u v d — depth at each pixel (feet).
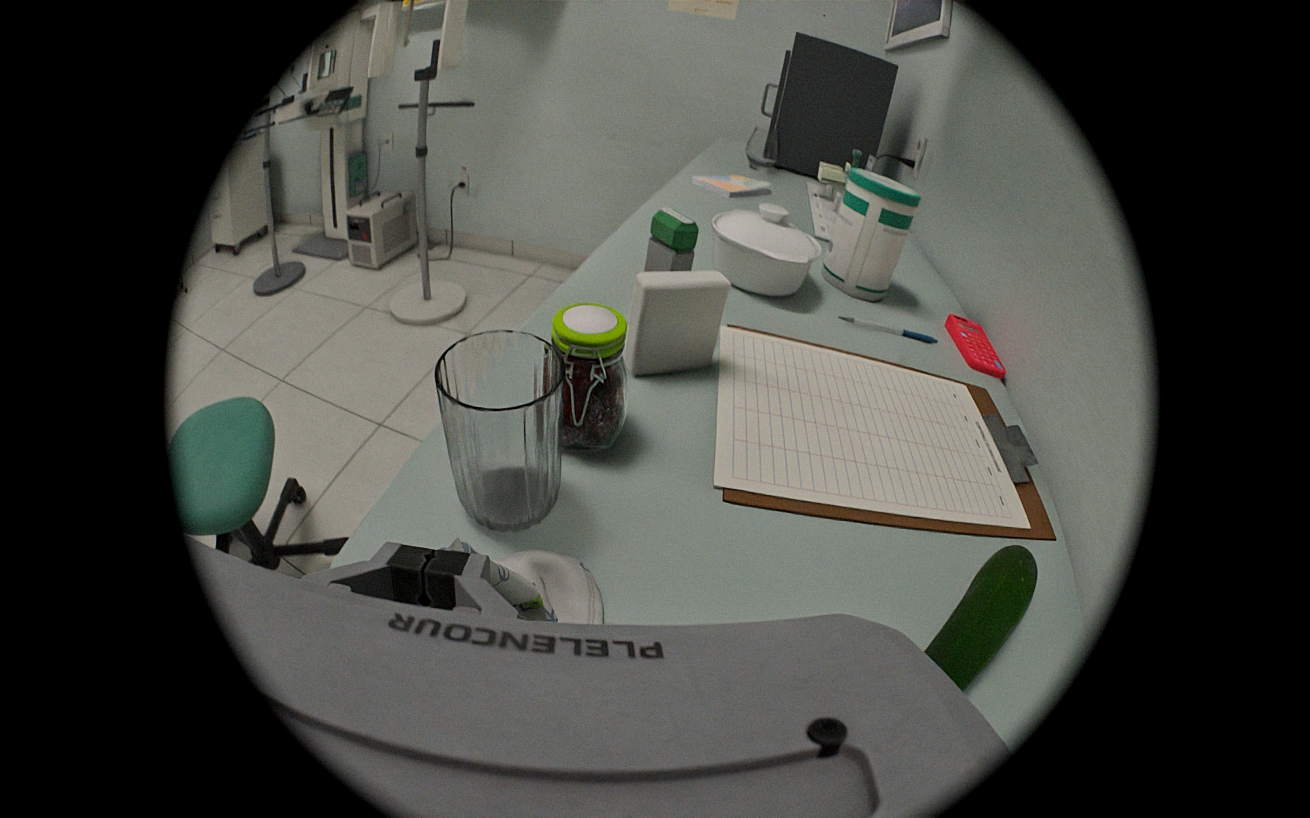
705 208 2.663
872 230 1.848
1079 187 1.210
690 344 1.339
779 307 1.824
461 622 0.234
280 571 3.174
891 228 1.819
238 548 3.137
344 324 6.104
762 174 3.764
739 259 1.786
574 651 0.226
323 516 3.769
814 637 0.257
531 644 0.227
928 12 2.916
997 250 2.004
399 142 7.370
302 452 4.256
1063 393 1.322
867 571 0.954
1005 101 1.814
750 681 0.214
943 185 2.854
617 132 6.709
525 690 0.189
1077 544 1.035
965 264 2.398
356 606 0.219
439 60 3.942
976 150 2.287
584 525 0.953
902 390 1.502
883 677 0.211
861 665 0.225
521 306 7.077
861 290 2.016
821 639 0.255
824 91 3.528
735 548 0.965
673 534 0.971
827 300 1.963
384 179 7.899
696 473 1.111
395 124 7.145
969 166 2.401
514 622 0.249
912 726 0.165
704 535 0.980
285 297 6.449
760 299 1.847
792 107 3.699
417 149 5.202
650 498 1.035
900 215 1.781
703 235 2.297
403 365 5.636
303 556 3.383
